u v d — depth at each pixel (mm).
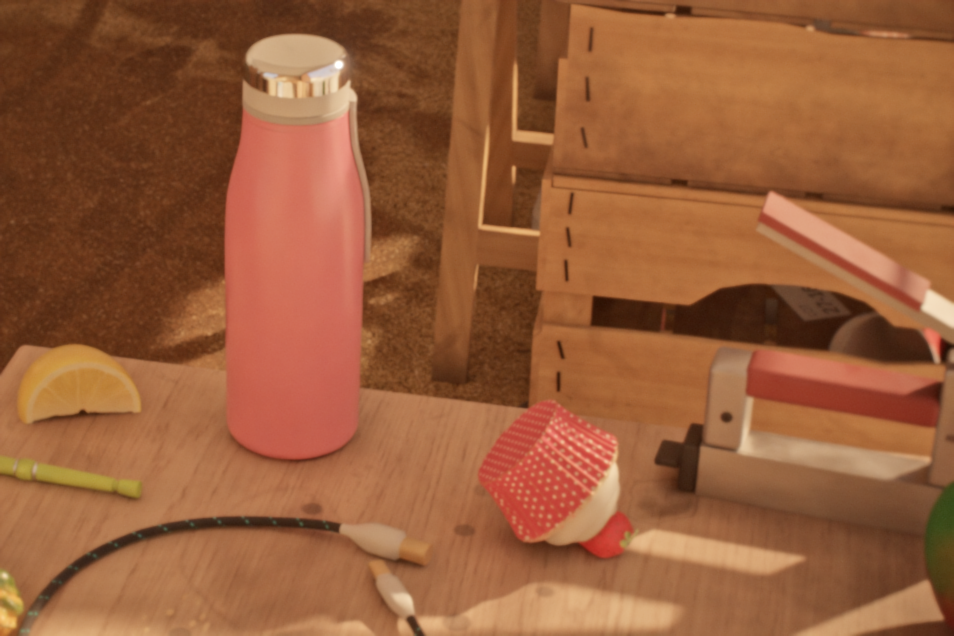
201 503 1215
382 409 1302
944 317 1146
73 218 3449
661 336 1384
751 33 1294
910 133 1303
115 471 1241
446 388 3030
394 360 3092
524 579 1159
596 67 1320
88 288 3256
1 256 3337
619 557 1177
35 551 1173
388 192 3544
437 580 1157
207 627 1118
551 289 1383
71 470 1224
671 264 1361
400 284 3282
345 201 1195
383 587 1136
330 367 1229
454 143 2973
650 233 1355
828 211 1328
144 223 3438
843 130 1309
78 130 3728
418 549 1161
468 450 1266
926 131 1300
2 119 3762
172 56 4006
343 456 1258
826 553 1181
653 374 1395
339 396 1242
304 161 1178
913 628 1124
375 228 3435
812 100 1305
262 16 4177
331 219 1191
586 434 1162
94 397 1284
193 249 3366
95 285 3264
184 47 4043
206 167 3612
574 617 1131
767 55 1298
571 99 1332
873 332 1698
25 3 4220
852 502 1200
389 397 1314
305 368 1223
